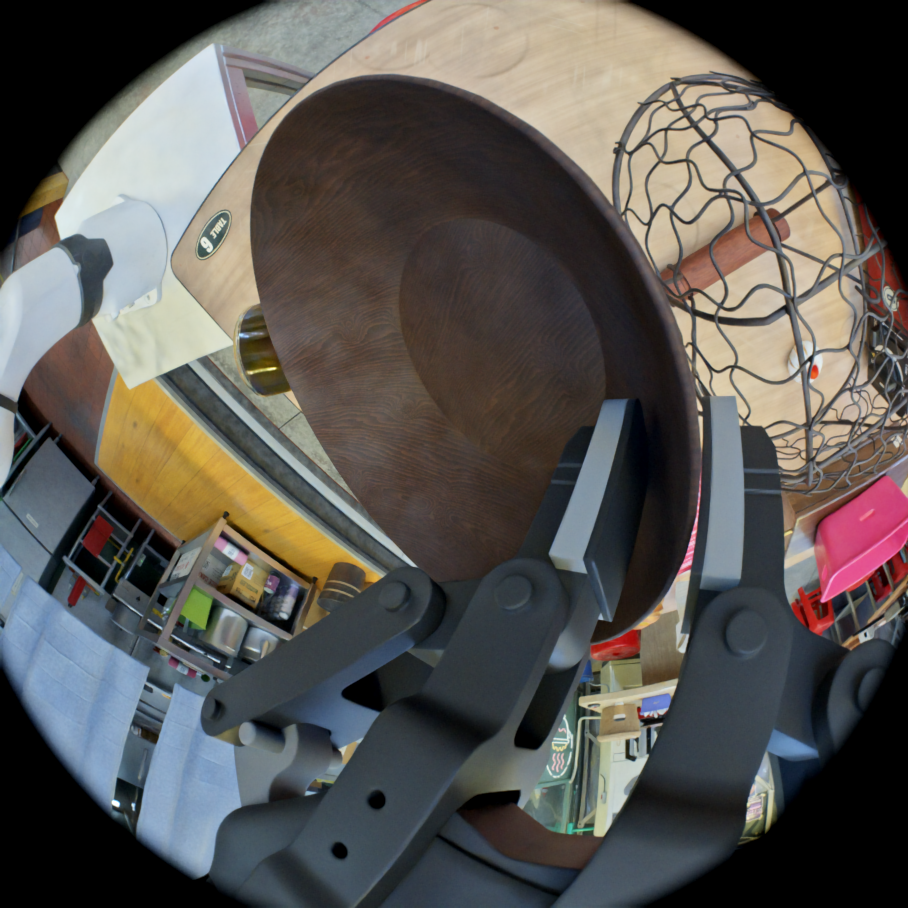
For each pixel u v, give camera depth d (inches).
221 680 47.74
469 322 4.83
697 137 5.35
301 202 3.75
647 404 2.60
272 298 5.37
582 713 124.22
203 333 15.76
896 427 3.46
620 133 6.09
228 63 6.20
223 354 48.01
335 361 6.60
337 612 2.19
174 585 54.77
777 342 8.92
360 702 2.08
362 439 7.21
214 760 29.58
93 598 82.98
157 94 5.86
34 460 60.98
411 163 2.87
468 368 5.44
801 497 11.95
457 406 6.25
